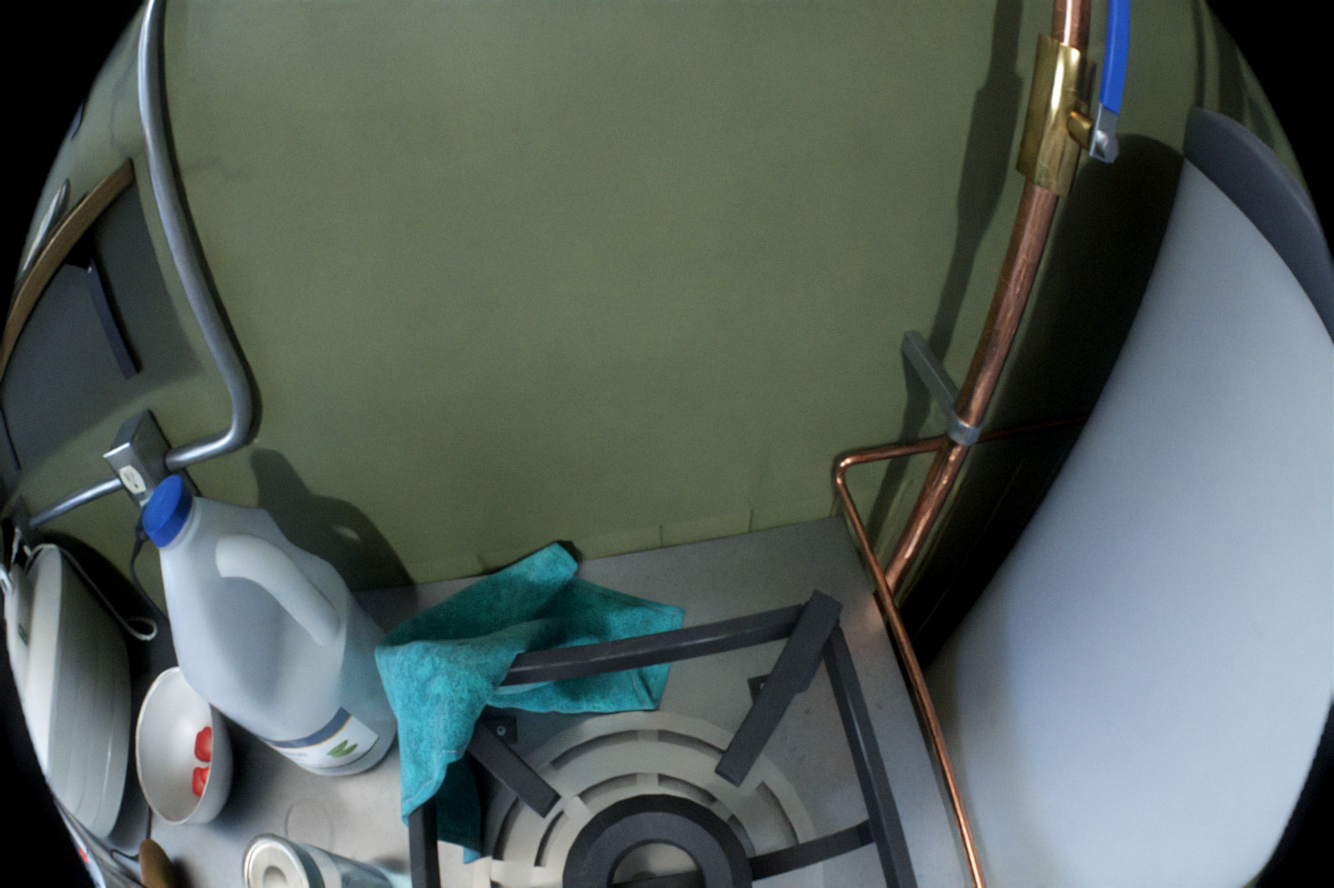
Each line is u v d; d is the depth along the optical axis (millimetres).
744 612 481
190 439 311
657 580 503
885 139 279
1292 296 76
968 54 234
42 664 158
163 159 154
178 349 257
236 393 281
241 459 343
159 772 283
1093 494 281
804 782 384
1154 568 198
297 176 220
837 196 306
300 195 229
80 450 257
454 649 311
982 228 332
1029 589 356
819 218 316
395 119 220
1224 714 127
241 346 279
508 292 314
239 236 228
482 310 319
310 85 186
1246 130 81
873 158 289
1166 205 312
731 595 492
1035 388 470
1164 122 245
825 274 347
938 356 418
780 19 221
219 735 316
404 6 176
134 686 367
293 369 306
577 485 446
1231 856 90
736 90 250
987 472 558
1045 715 290
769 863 294
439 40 197
